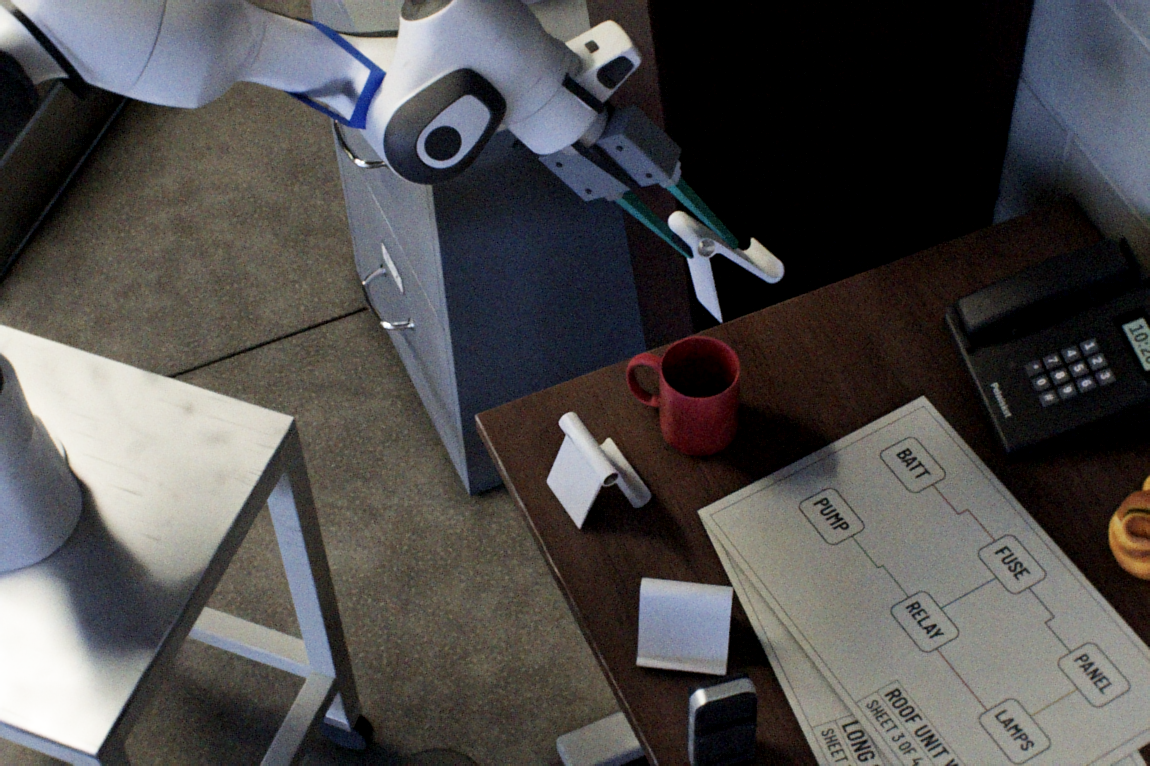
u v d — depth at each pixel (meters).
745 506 2.116
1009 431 2.143
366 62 1.803
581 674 2.854
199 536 2.161
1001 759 1.939
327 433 3.116
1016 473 2.137
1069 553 2.077
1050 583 2.054
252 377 3.184
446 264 2.636
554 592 2.935
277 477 2.255
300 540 2.380
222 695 2.852
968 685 1.988
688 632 1.991
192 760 2.794
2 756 2.807
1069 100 2.301
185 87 1.676
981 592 2.050
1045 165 2.403
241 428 2.243
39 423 2.149
